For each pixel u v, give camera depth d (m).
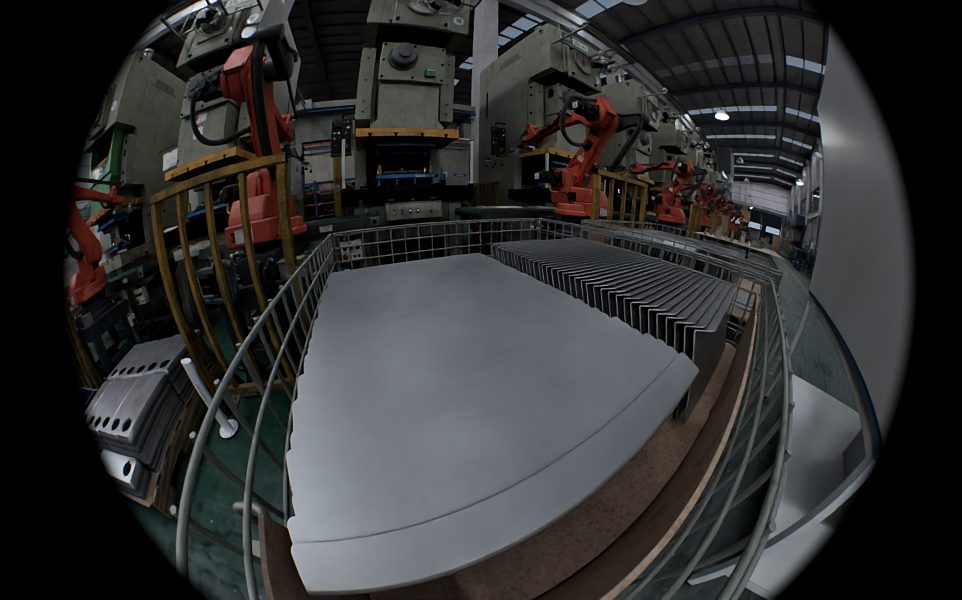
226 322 0.742
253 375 0.129
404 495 0.088
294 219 0.988
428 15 1.451
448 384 0.172
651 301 0.330
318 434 0.111
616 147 4.178
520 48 2.753
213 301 0.633
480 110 4.195
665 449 0.224
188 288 1.214
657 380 0.162
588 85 2.666
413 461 0.109
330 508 0.069
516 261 0.617
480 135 4.374
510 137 3.554
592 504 0.177
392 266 0.464
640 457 0.224
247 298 0.798
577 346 0.218
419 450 0.115
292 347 0.928
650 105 3.440
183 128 0.760
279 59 0.462
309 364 0.172
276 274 0.881
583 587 0.055
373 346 0.213
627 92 3.480
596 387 0.165
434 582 0.097
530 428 0.134
